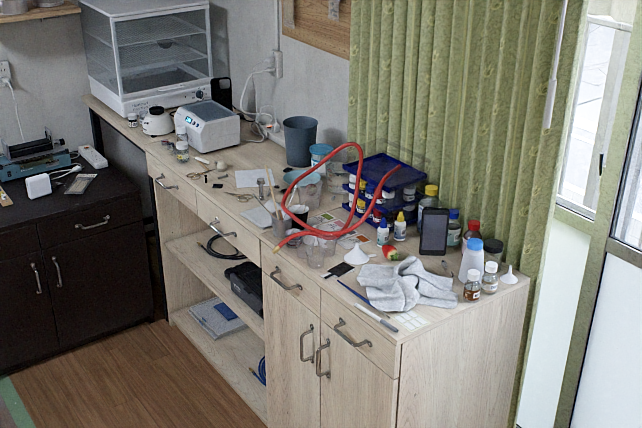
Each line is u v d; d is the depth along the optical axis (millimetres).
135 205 2736
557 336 2155
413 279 1804
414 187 2087
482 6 1833
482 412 2004
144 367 2769
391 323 1714
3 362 2667
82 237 2666
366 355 1781
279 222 2027
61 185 2748
